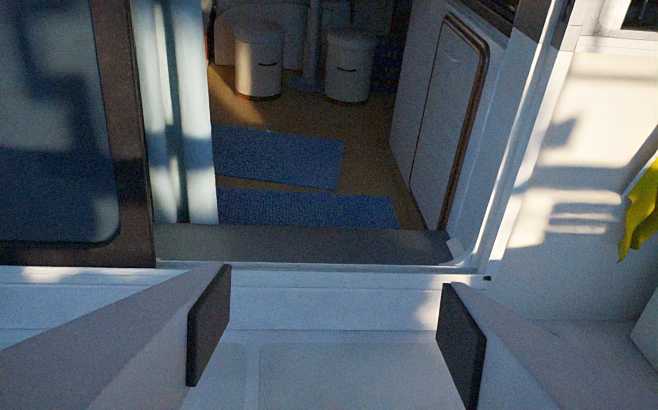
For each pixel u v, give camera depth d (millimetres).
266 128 2964
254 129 2938
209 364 1563
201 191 1711
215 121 2976
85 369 65
